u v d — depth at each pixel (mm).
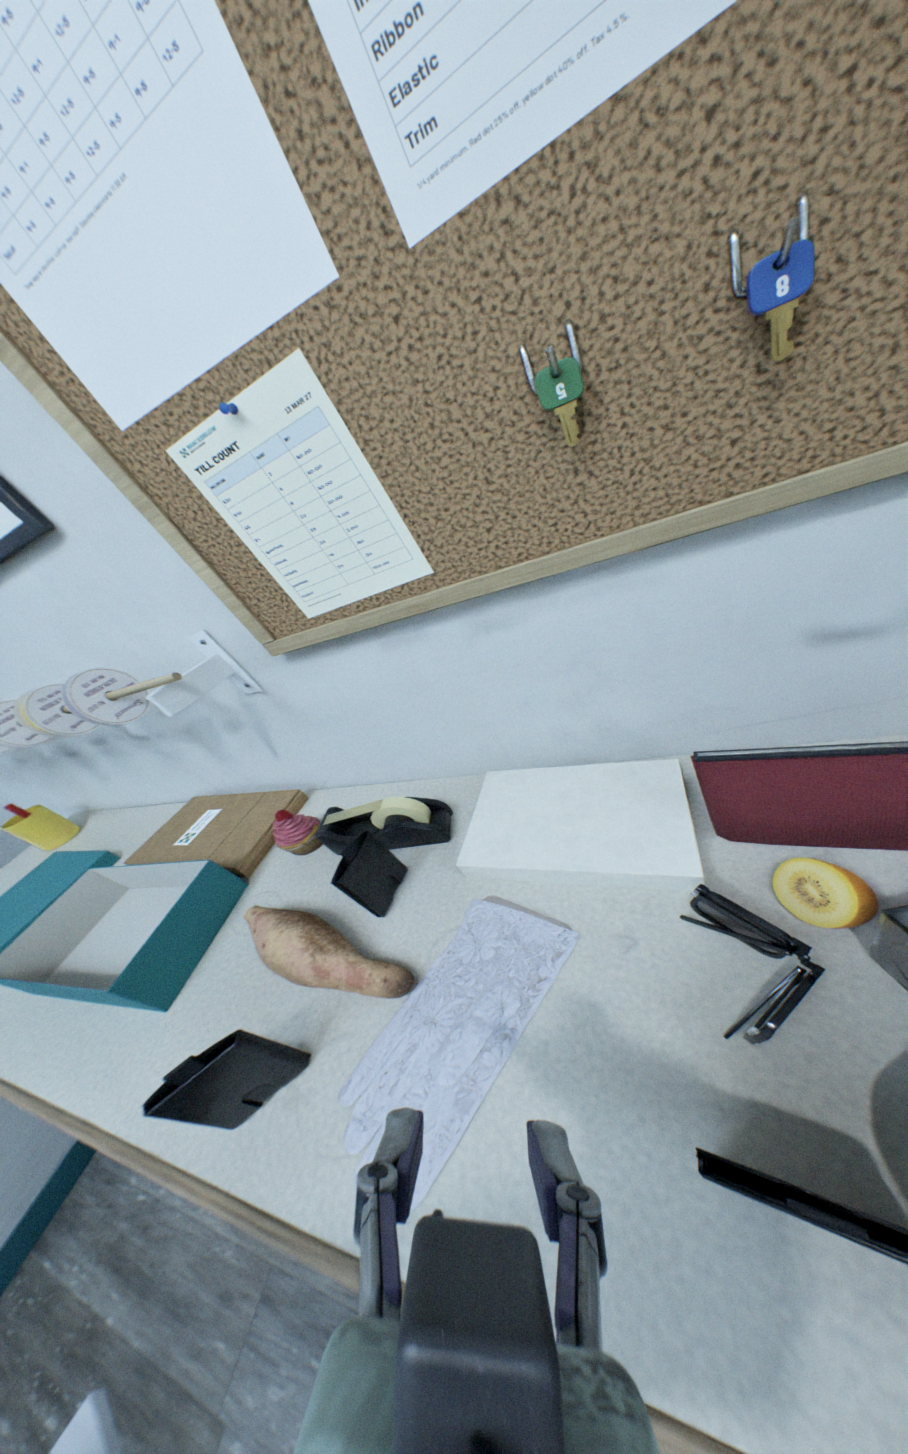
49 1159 1069
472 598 377
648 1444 67
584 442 282
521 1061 290
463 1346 63
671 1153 231
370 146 212
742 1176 215
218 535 391
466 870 426
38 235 264
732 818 339
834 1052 241
